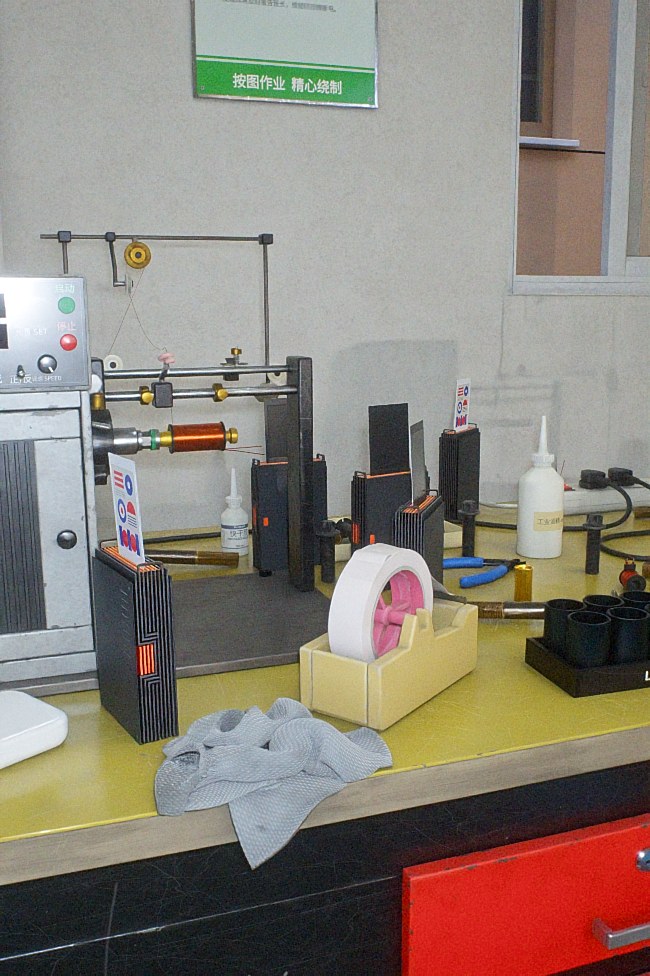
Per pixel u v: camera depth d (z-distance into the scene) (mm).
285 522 1112
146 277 1777
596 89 3865
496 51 1922
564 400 2131
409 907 700
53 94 1663
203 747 610
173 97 1731
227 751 609
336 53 1808
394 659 688
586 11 3785
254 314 1859
